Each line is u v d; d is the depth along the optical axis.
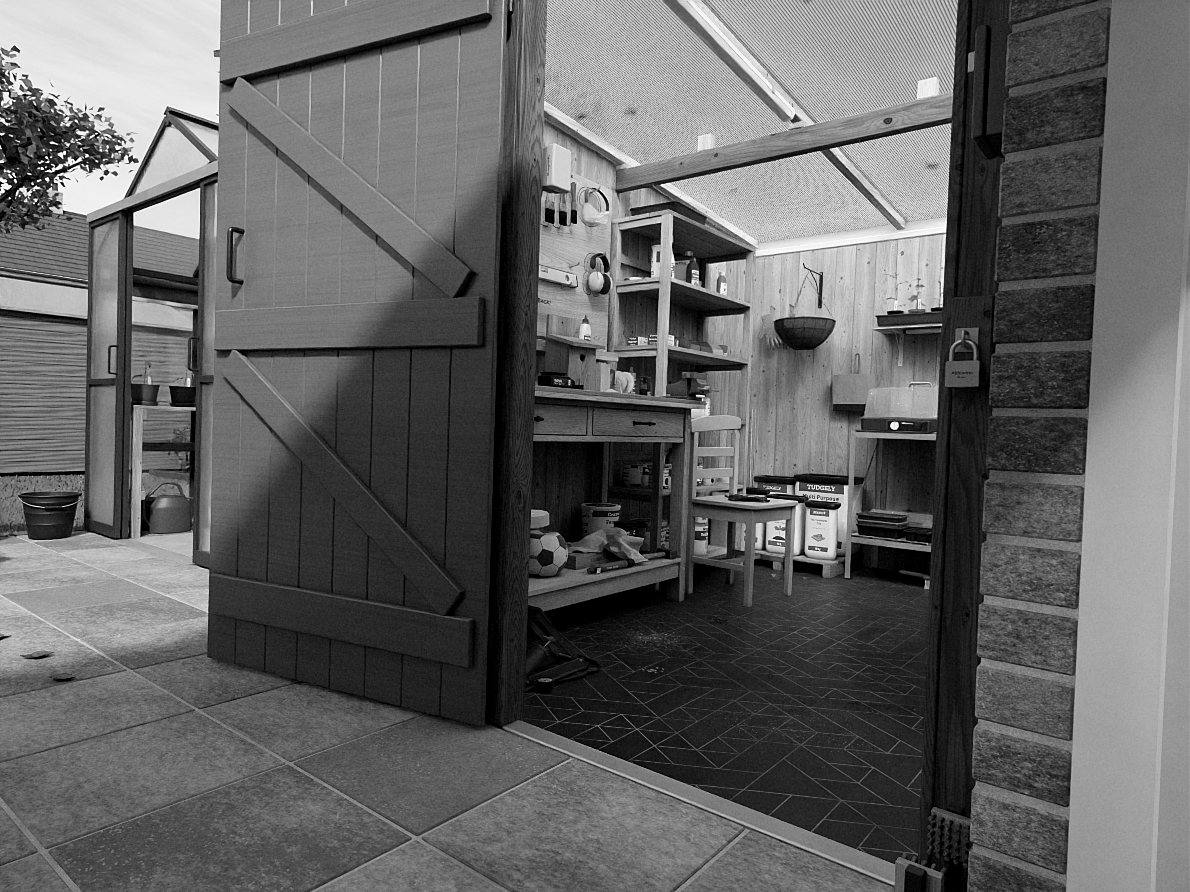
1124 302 0.841
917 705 2.238
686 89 3.159
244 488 2.326
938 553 1.293
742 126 3.445
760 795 1.649
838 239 4.703
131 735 1.849
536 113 1.971
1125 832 0.840
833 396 4.625
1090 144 0.865
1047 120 0.889
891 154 3.605
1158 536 0.822
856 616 3.305
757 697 2.254
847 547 4.148
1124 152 0.842
